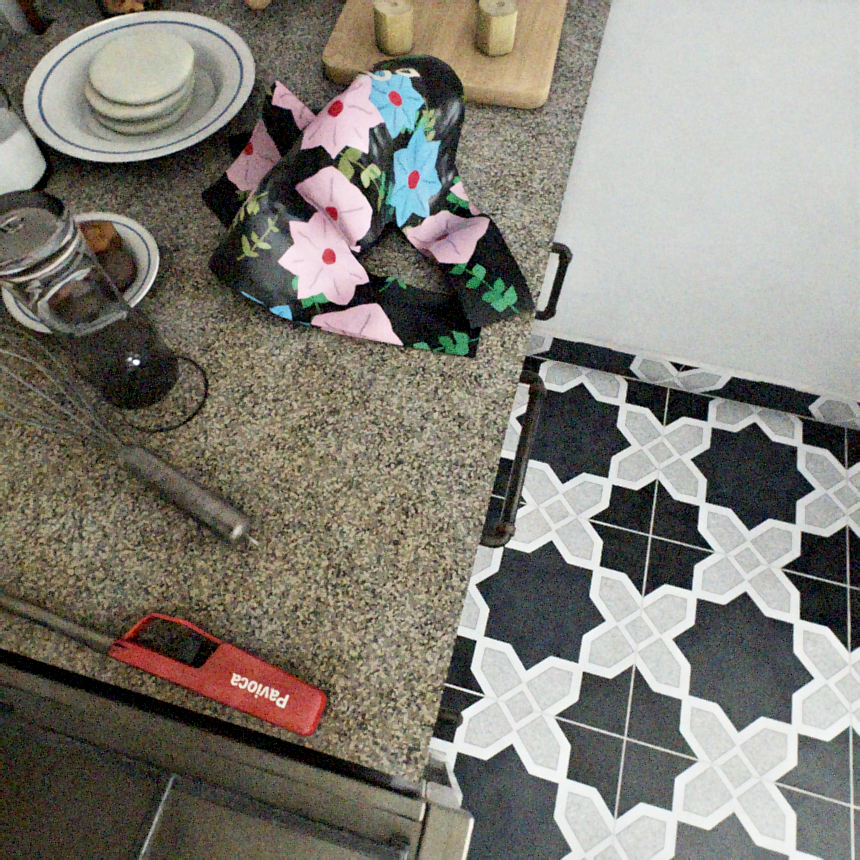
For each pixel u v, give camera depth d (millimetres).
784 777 1133
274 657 385
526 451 531
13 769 373
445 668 381
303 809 362
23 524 425
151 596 402
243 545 416
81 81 611
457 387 467
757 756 1148
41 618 382
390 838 346
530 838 1097
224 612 397
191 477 438
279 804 363
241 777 370
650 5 787
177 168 573
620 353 1429
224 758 374
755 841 1091
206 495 409
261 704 353
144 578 408
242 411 461
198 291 510
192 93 602
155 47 585
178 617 396
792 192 962
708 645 1234
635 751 1154
